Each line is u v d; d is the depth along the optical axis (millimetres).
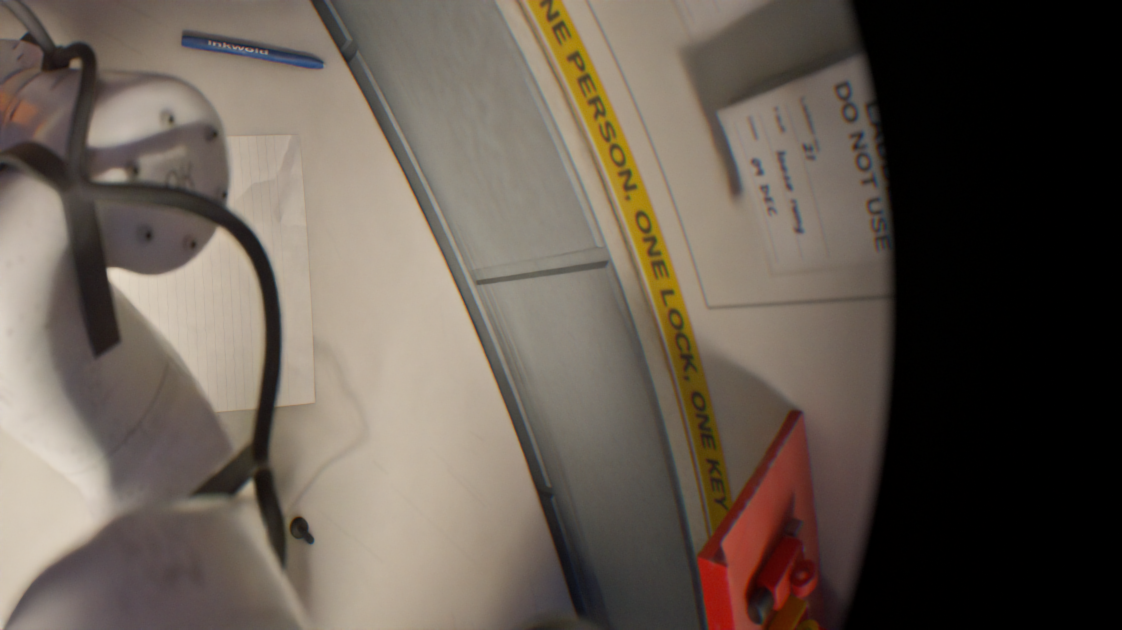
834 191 163
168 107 280
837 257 171
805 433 235
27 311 264
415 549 626
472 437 629
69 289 275
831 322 201
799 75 172
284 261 633
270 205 634
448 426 629
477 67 468
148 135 277
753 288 258
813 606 232
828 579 225
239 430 630
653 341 386
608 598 567
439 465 628
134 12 641
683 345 337
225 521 177
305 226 634
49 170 266
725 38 220
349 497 628
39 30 342
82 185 258
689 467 381
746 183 219
